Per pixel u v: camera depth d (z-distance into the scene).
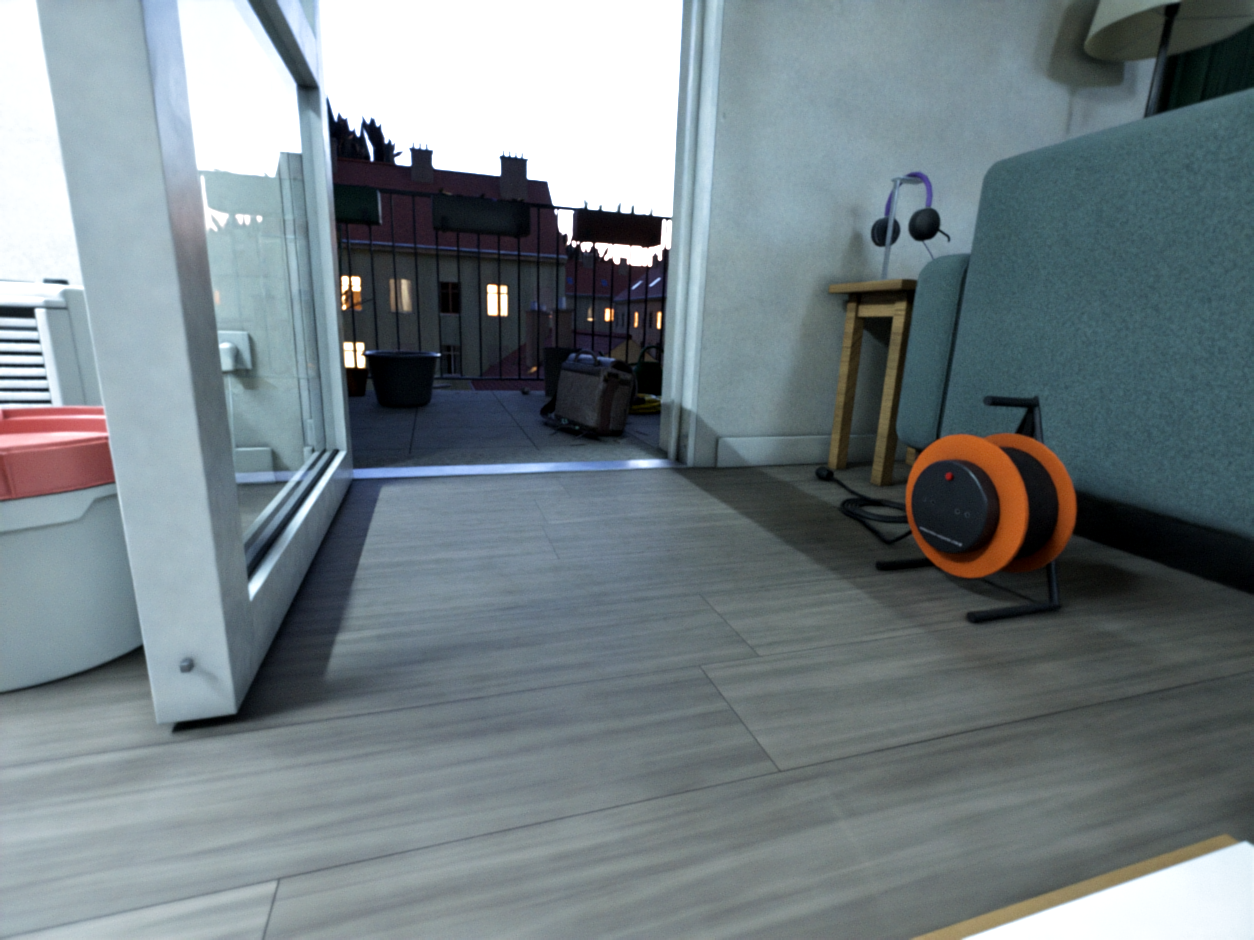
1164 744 0.636
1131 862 0.489
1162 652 0.827
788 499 1.508
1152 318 0.979
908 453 1.966
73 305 1.057
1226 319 0.887
